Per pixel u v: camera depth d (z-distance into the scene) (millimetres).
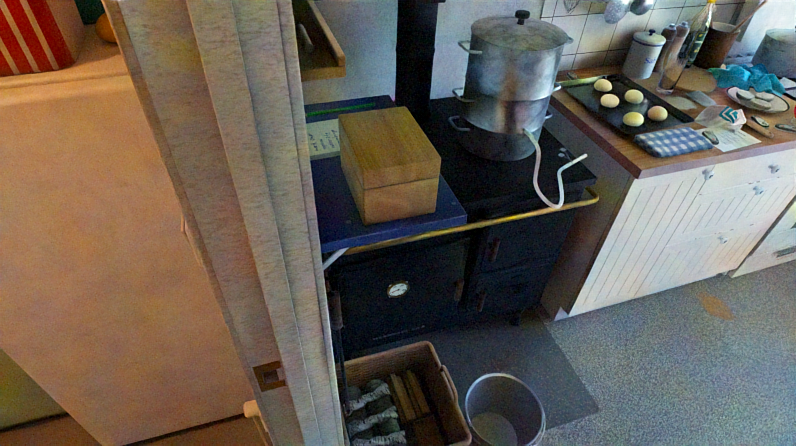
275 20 322
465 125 1372
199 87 337
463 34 1565
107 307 1038
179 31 308
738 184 1533
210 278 479
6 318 971
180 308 1112
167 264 1009
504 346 1809
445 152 1397
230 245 446
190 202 400
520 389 1481
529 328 1875
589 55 1777
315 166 715
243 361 594
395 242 1145
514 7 1555
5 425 1447
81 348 1099
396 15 1451
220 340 1240
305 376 627
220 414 1491
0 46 714
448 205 652
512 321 1877
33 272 916
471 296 1543
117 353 1150
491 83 1223
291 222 451
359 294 1341
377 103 872
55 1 742
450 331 1855
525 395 1473
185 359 1248
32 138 746
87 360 1133
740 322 1924
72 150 779
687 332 1880
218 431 1534
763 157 1469
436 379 1525
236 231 437
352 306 1369
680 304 1989
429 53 1377
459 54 1611
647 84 1720
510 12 1563
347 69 1521
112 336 1104
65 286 963
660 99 1598
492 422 1578
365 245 1130
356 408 1432
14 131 730
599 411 1618
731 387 1699
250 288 495
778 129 1490
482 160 1371
